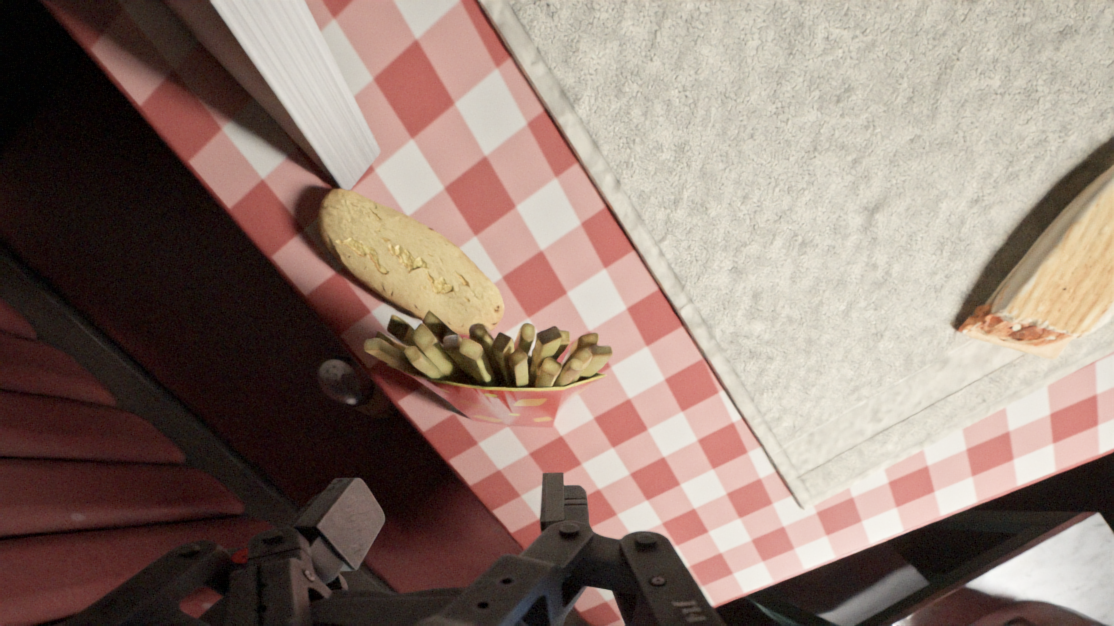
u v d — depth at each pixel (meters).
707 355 0.283
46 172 0.418
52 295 0.477
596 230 0.251
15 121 0.420
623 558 0.088
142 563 0.393
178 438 0.552
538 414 0.258
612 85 0.217
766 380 0.291
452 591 0.081
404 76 0.218
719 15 0.205
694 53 0.211
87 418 0.431
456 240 0.253
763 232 0.249
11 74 0.390
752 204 0.242
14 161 0.414
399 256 0.243
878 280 0.261
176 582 0.084
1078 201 0.234
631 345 0.283
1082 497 1.019
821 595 0.837
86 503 0.383
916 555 1.108
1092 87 0.217
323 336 0.493
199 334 0.492
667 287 0.263
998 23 0.206
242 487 0.587
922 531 1.068
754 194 0.240
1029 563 0.493
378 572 0.669
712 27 0.207
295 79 0.182
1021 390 0.294
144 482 0.443
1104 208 0.230
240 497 0.595
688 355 0.286
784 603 0.756
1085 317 0.256
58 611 0.329
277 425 0.547
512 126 0.228
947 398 0.297
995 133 0.226
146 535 0.413
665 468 0.328
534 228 0.250
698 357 0.287
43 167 0.416
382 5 0.205
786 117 0.223
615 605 0.398
